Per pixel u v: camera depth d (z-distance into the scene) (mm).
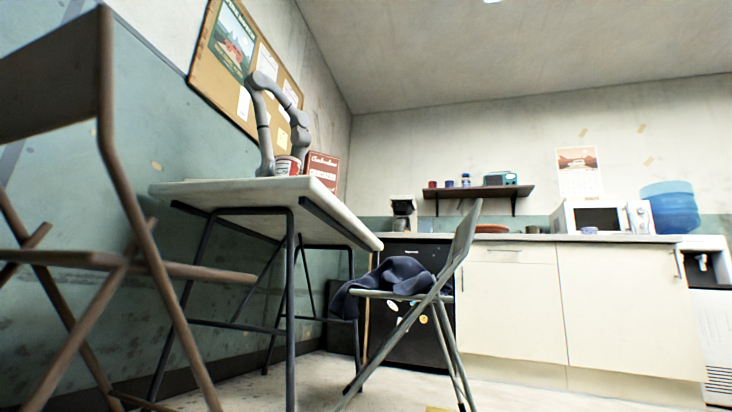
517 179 2647
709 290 1799
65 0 834
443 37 2305
